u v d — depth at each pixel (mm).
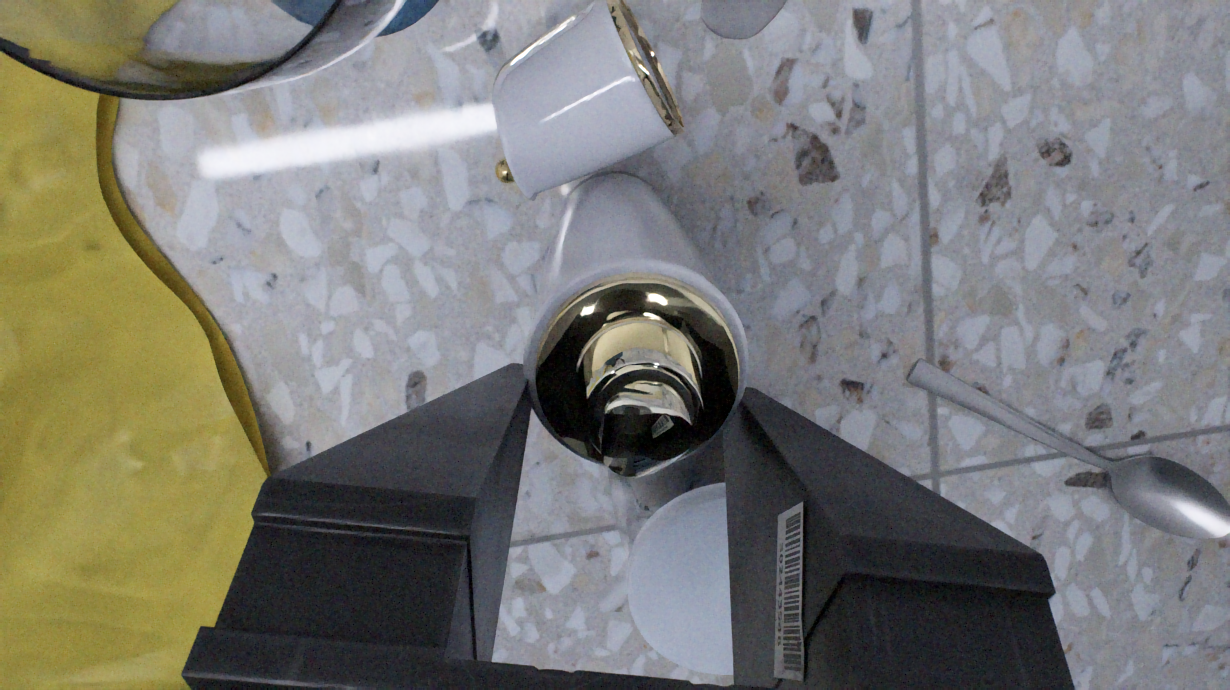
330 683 86
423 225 300
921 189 302
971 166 300
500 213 300
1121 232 310
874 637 98
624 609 359
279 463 330
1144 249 312
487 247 304
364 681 87
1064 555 357
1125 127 297
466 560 104
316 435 327
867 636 98
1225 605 368
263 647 88
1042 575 104
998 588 102
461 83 284
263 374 317
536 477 336
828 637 106
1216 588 365
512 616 358
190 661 86
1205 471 345
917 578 102
